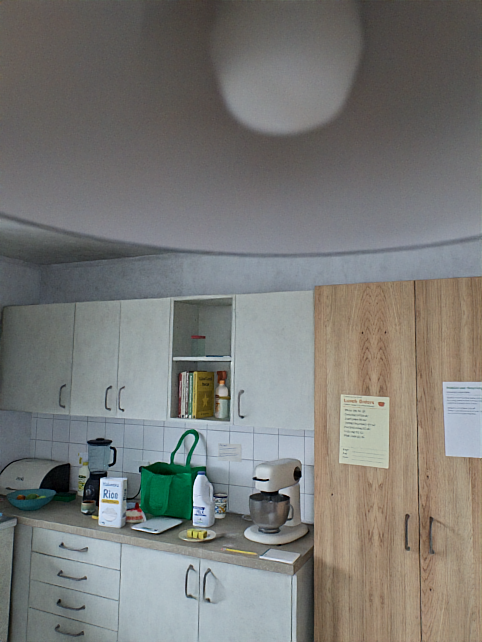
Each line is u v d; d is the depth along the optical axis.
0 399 3.320
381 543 2.146
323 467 2.279
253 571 2.229
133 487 3.201
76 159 0.266
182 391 2.820
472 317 2.089
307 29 0.173
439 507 2.068
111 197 0.301
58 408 3.110
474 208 0.293
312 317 2.503
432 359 2.136
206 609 2.302
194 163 0.291
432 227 0.317
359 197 0.311
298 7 0.171
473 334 2.081
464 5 0.201
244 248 0.358
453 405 2.083
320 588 2.231
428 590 2.054
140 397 2.872
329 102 0.189
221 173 0.301
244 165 0.297
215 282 3.115
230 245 0.356
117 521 2.599
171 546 2.362
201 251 0.357
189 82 0.257
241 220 0.338
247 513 2.863
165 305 2.865
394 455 2.160
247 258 3.042
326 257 2.840
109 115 0.246
